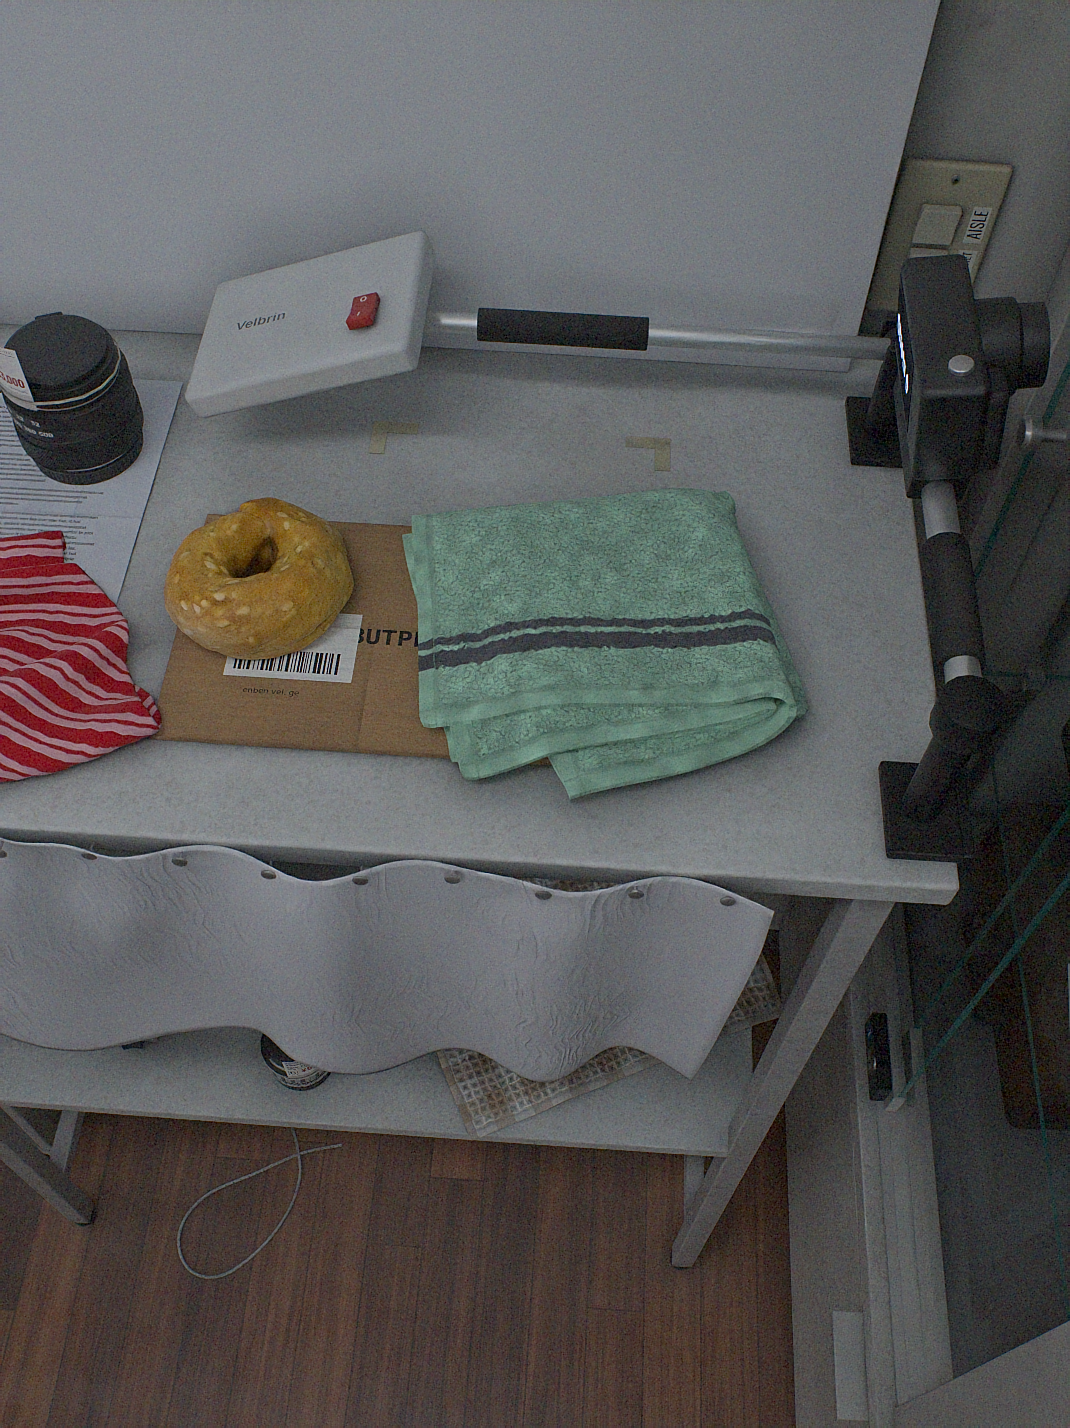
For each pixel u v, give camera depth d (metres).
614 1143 1.221
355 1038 0.910
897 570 0.850
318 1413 1.539
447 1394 1.554
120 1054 1.256
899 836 0.736
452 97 0.809
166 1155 1.697
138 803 0.746
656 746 0.753
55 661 0.760
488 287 0.912
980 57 0.801
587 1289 1.621
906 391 0.739
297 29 0.781
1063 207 0.882
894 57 0.773
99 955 0.884
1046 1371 0.815
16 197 0.878
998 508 1.058
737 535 0.814
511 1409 1.546
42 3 0.777
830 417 0.924
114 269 0.917
